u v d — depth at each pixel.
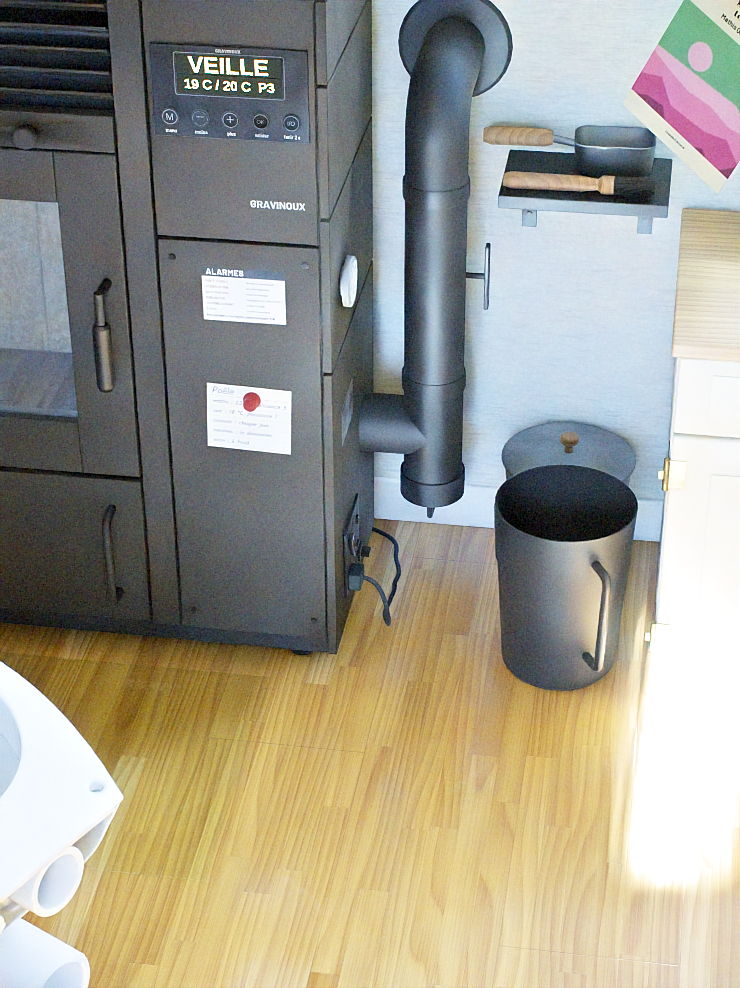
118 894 2.434
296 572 2.681
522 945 2.361
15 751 2.131
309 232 2.416
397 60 2.720
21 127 2.375
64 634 2.863
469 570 2.987
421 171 2.563
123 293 2.499
